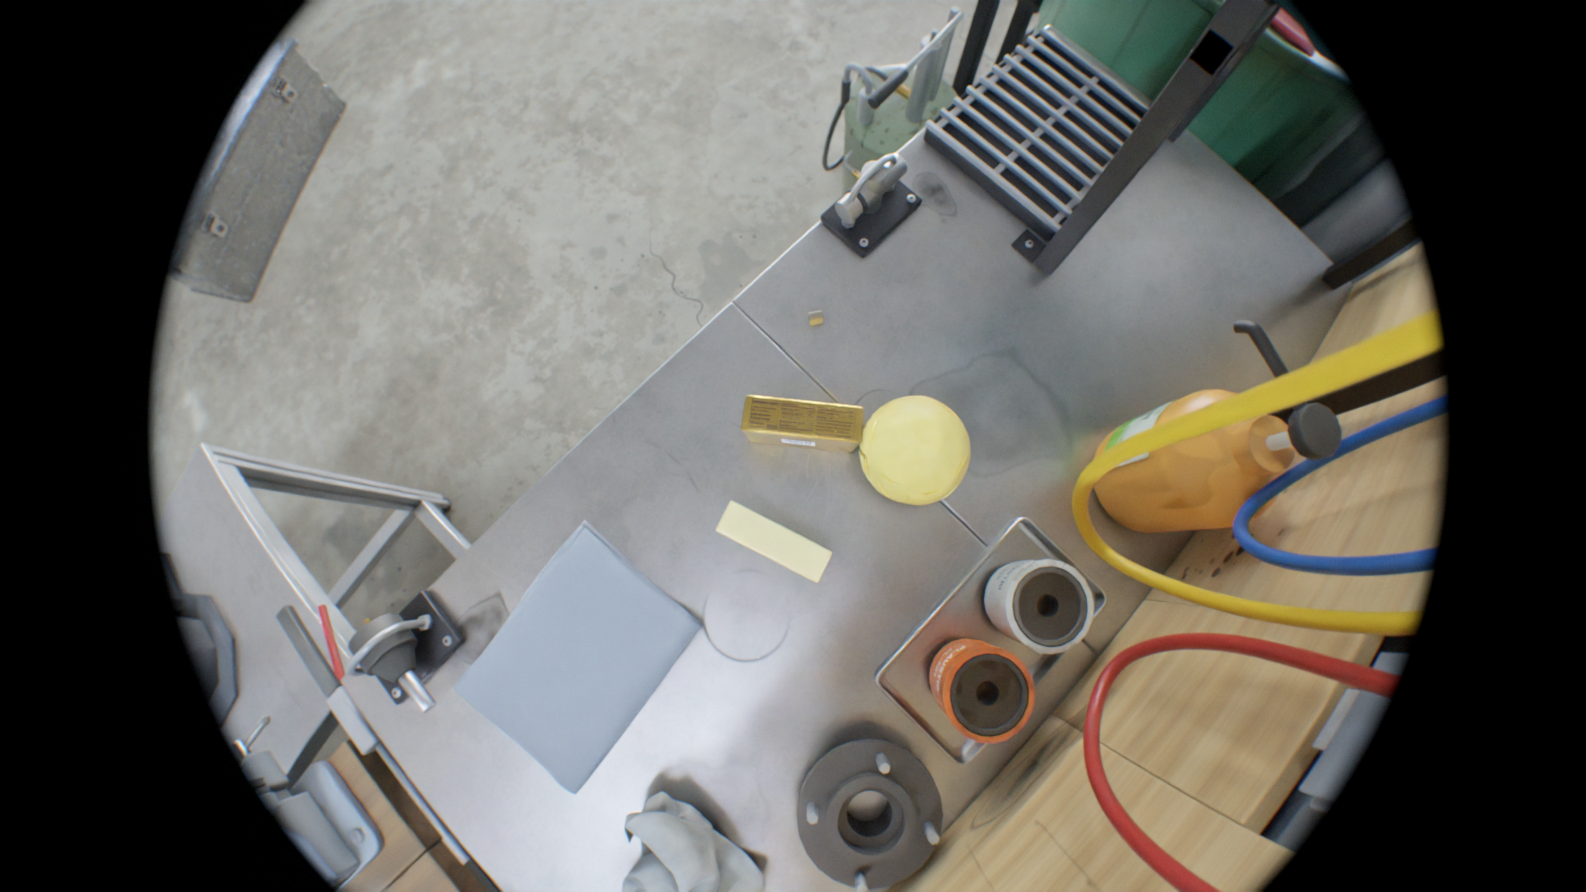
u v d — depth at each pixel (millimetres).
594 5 1797
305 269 1596
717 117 1678
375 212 1633
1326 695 278
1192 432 243
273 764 527
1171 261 634
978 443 590
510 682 538
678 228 1596
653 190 1625
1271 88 613
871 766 487
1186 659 423
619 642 546
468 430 1476
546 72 1734
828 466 587
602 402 1488
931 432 490
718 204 1612
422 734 531
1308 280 629
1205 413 231
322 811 541
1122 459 307
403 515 1290
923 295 627
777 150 1649
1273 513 466
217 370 1530
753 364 612
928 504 577
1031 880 365
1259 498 408
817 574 531
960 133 670
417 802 556
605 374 1505
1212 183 658
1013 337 615
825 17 1765
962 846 465
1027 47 678
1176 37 641
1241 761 300
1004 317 620
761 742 530
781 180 1626
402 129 1701
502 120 1695
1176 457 440
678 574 565
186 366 1537
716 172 1635
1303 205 1116
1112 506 550
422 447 1467
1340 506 389
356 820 540
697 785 521
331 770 557
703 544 571
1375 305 539
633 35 1760
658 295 1552
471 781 521
